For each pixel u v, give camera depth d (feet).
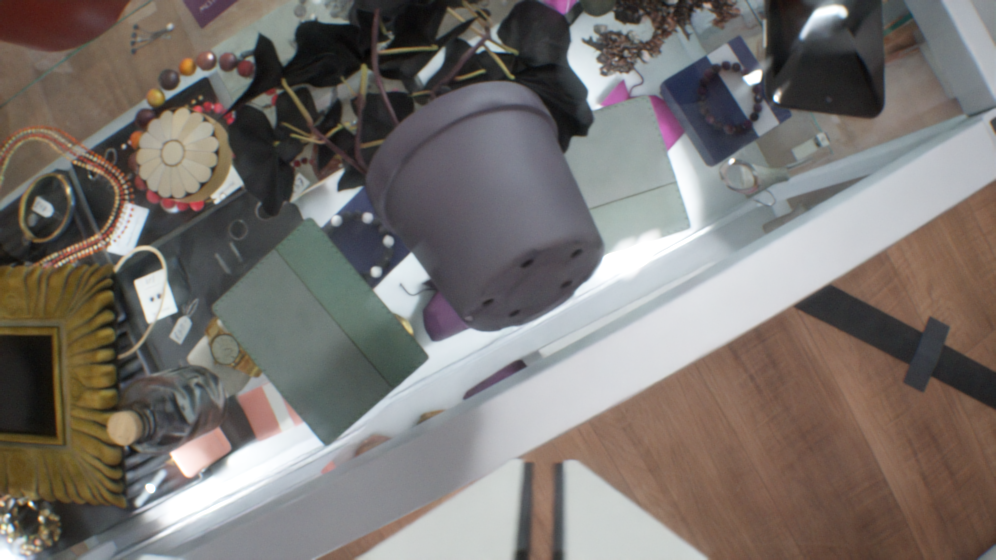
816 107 1.435
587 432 4.432
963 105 1.577
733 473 4.416
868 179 1.578
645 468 4.427
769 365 4.403
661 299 1.555
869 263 4.380
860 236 1.464
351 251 2.289
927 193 1.459
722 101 2.245
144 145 1.415
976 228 4.358
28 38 1.337
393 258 2.287
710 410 4.414
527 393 1.483
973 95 1.520
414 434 1.537
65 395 1.458
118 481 1.476
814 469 4.403
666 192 1.468
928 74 4.352
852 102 1.433
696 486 4.422
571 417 1.482
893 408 4.387
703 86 2.227
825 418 4.398
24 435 1.458
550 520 4.444
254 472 3.304
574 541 0.397
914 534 4.392
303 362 1.485
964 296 4.366
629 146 1.466
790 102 1.437
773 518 4.413
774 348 4.401
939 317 4.372
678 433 4.420
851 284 4.384
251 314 1.487
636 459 4.428
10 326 1.461
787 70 1.436
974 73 1.476
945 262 4.367
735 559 4.422
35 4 1.205
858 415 4.393
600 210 1.472
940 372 4.362
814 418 4.400
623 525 0.412
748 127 2.221
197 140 1.406
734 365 4.408
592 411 1.481
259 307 1.486
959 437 4.378
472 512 0.429
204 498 3.312
